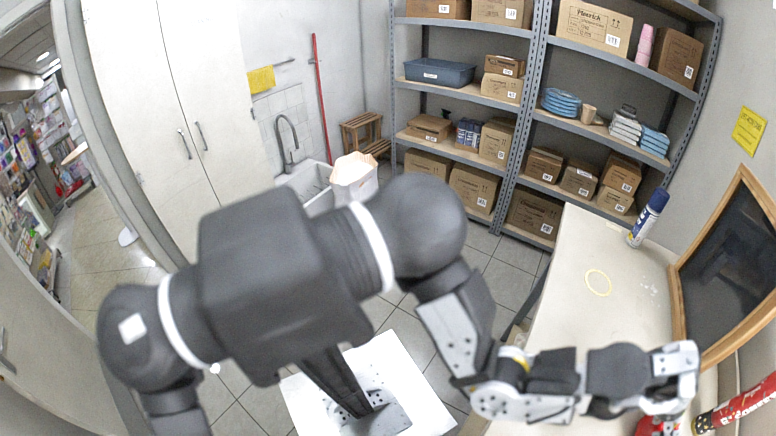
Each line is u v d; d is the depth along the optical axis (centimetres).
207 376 111.1
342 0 167.8
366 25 193.3
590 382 19.2
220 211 21.4
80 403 40.5
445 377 120.0
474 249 182.8
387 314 147.6
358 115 240.9
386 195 25.0
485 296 27.9
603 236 65.6
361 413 64.0
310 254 17.9
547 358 25.7
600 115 137.6
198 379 21.3
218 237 19.0
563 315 49.0
